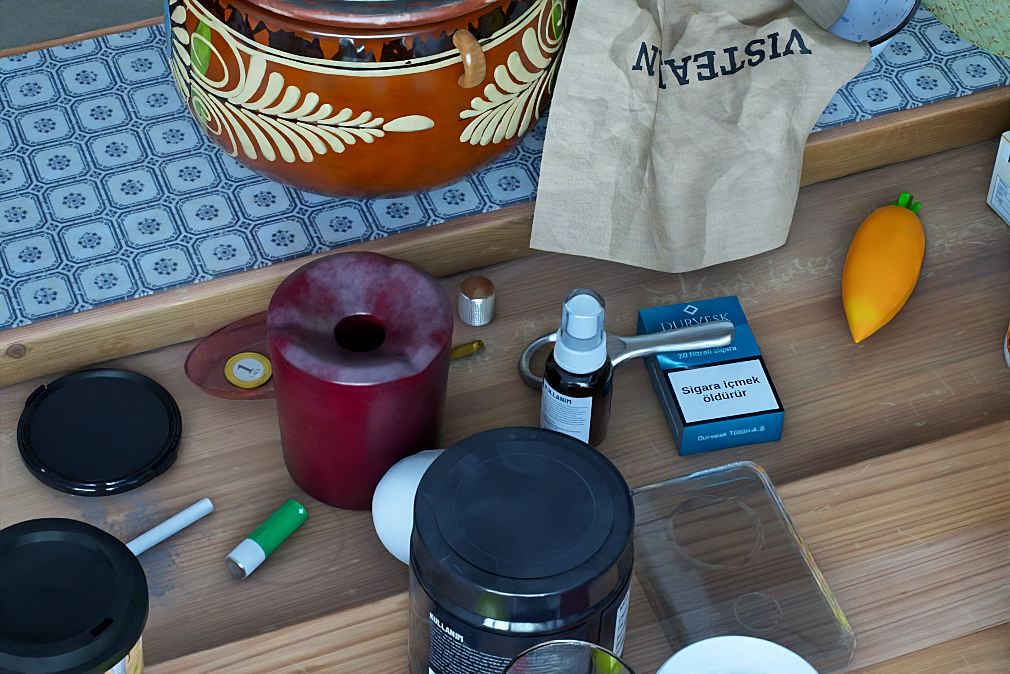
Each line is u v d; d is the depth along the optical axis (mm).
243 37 1315
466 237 1396
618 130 1389
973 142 1504
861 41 1436
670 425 1339
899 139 1476
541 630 1088
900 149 1483
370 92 1312
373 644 1194
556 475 1117
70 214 1387
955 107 1480
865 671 1193
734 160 1414
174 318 1354
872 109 1472
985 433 1301
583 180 1381
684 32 1447
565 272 1422
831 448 1337
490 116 1350
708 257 1411
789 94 1408
